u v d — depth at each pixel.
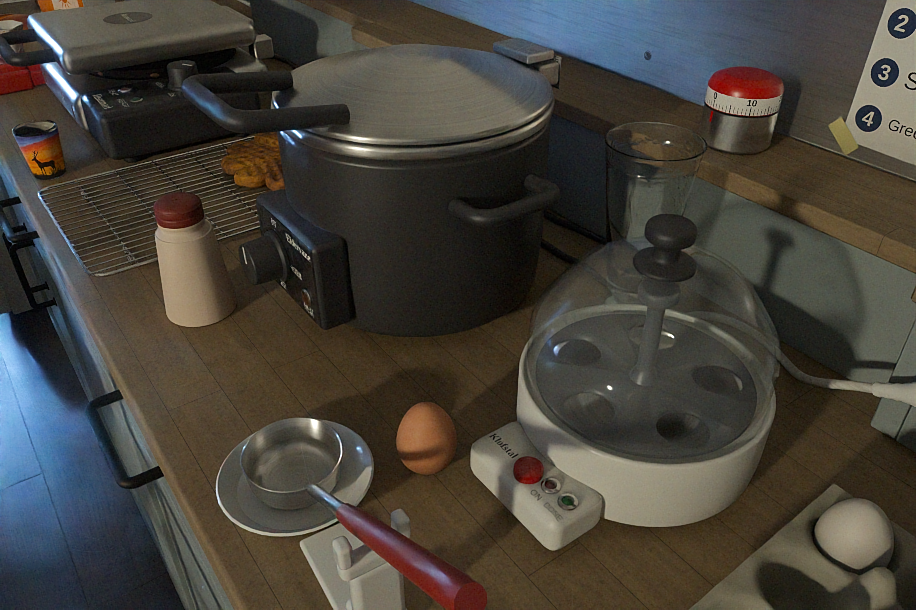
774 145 0.662
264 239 0.611
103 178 0.905
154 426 0.556
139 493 1.407
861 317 0.572
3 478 1.695
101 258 0.752
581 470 0.457
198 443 0.542
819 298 0.596
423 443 0.489
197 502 0.497
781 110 0.678
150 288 0.708
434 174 0.532
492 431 0.552
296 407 0.573
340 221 0.567
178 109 0.926
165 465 0.526
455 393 0.587
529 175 0.578
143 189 0.843
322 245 0.563
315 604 0.435
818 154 0.646
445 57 0.587
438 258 0.573
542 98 0.578
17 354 2.063
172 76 0.942
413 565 0.306
